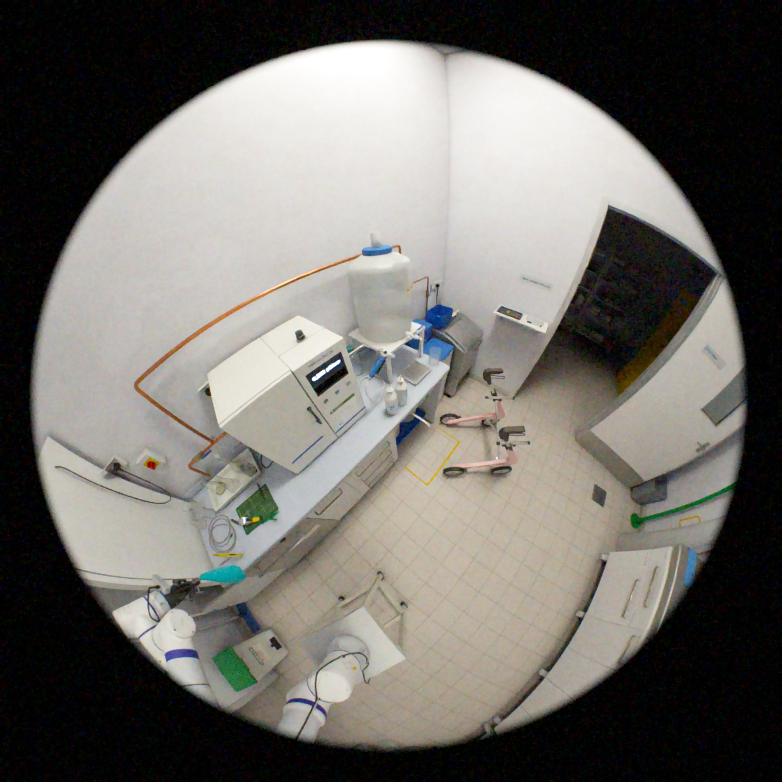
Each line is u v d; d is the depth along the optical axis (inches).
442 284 70.43
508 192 32.89
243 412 20.06
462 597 39.05
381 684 21.97
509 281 51.97
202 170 9.59
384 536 53.66
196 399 26.49
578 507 48.35
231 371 24.95
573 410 74.41
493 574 41.90
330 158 19.73
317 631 20.17
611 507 43.94
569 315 112.90
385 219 36.01
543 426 71.81
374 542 52.62
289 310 33.30
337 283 37.92
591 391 79.88
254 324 29.41
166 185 7.50
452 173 37.32
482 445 70.48
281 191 19.24
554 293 43.88
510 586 38.32
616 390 77.66
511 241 42.81
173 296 16.85
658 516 26.51
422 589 42.19
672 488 26.98
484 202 39.19
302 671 23.44
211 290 20.93
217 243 17.81
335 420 35.82
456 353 65.71
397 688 20.78
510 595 36.48
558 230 31.61
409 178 32.07
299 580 44.59
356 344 53.15
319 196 23.74
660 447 30.99
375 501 61.29
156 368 18.82
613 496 46.17
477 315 69.49
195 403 26.58
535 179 25.77
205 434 30.41
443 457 69.32
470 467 59.70
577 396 79.15
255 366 24.84
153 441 21.48
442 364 52.03
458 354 65.35
